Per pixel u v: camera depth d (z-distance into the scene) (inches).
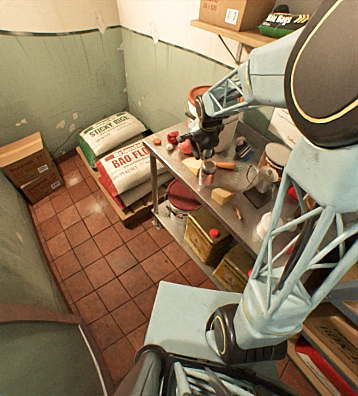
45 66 57.46
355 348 28.00
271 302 10.97
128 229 70.80
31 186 68.87
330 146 5.62
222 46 37.96
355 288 21.56
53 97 65.52
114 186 63.28
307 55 5.67
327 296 25.40
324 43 5.19
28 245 50.75
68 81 65.08
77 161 88.41
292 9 27.00
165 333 19.87
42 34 52.94
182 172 39.42
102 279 60.36
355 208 5.98
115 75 75.45
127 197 67.02
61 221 71.17
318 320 30.52
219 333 16.06
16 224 49.91
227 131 38.48
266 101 9.53
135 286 59.82
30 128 67.26
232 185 38.06
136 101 82.82
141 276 61.77
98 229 70.25
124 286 59.61
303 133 6.53
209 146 27.36
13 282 33.48
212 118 22.04
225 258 44.06
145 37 55.53
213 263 56.75
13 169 60.71
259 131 43.42
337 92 4.87
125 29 61.22
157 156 42.45
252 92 10.96
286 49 7.25
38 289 41.08
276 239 31.93
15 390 23.54
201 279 61.70
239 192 37.20
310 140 6.33
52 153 81.33
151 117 79.80
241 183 38.40
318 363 38.49
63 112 72.38
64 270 60.86
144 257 65.37
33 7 50.04
